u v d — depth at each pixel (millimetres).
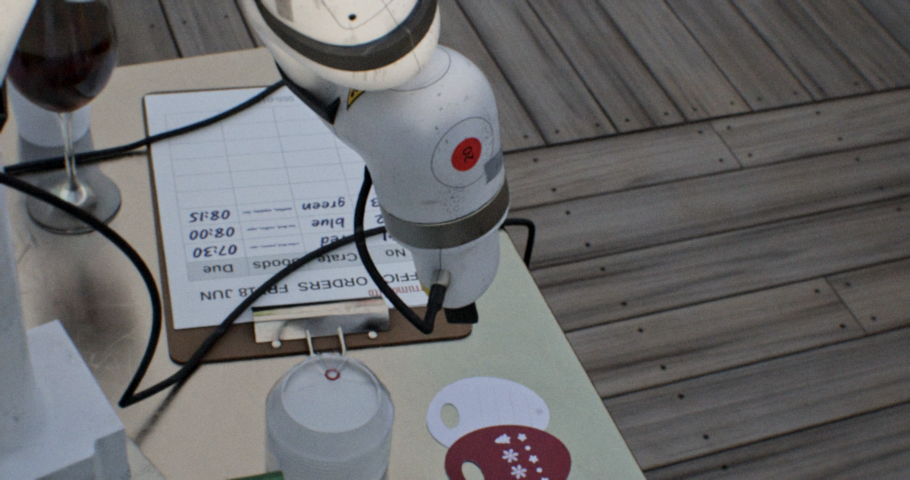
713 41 2931
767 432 2181
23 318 808
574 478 993
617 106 2734
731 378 2254
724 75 2856
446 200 802
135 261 821
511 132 2640
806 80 2868
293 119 1236
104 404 880
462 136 780
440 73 775
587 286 2368
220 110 1234
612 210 2514
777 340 2326
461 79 776
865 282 2451
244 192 1161
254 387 1020
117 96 1239
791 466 2136
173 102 1235
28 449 847
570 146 2630
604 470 1001
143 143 1187
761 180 2621
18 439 842
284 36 714
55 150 1180
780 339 2329
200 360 1029
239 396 1013
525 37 2866
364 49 699
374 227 1148
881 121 2796
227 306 1068
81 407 876
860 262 2487
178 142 1197
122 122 1215
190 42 2732
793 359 2299
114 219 1128
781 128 2742
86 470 856
